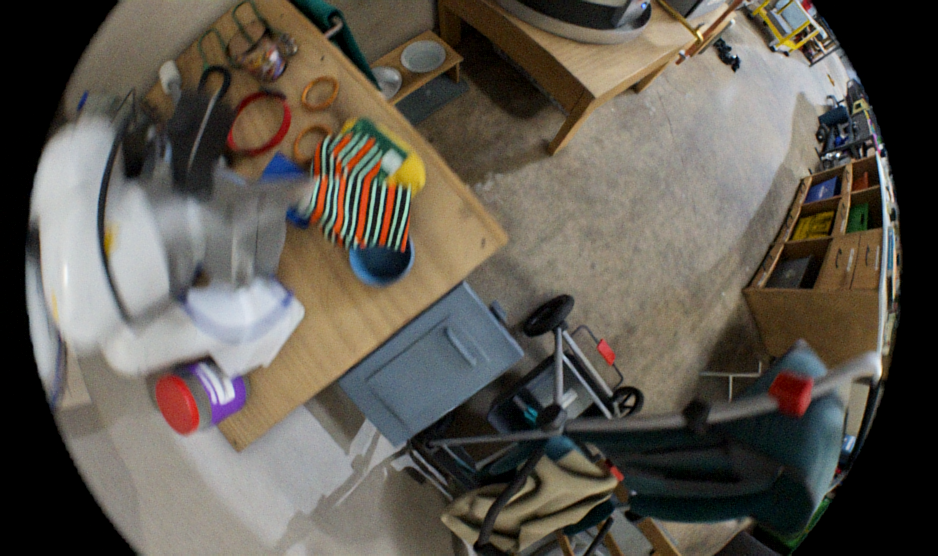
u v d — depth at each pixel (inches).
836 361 23.42
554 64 29.26
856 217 22.53
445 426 39.31
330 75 16.77
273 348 15.48
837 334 22.75
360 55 23.77
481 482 23.92
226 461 14.41
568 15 26.54
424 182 15.24
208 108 4.32
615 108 46.67
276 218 6.77
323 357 16.12
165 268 4.51
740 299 45.52
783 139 47.14
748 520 42.93
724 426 10.58
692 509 15.36
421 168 15.15
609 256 45.67
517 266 45.54
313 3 17.51
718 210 46.13
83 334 2.38
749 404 9.42
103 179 2.60
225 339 11.43
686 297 45.48
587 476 21.99
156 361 7.09
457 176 46.00
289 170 15.12
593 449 44.44
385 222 14.15
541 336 45.17
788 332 36.10
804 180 44.57
